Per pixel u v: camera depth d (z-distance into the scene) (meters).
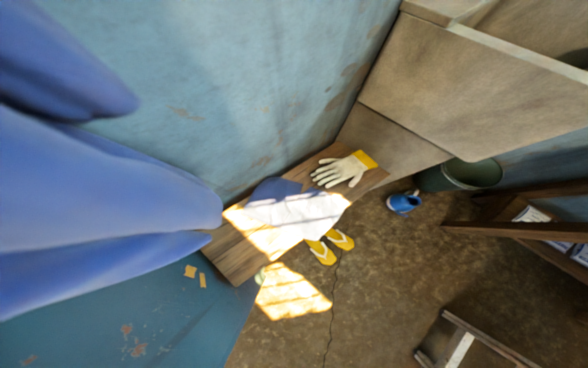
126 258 0.127
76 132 0.158
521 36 0.476
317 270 0.863
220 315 0.393
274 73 0.252
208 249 0.500
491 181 0.783
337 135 0.747
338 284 0.840
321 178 0.580
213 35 0.167
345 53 0.308
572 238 0.499
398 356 0.740
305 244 0.908
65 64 0.061
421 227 0.937
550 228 0.535
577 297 0.815
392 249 0.897
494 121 0.319
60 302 0.222
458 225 0.833
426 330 0.772
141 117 0.193
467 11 0.261
